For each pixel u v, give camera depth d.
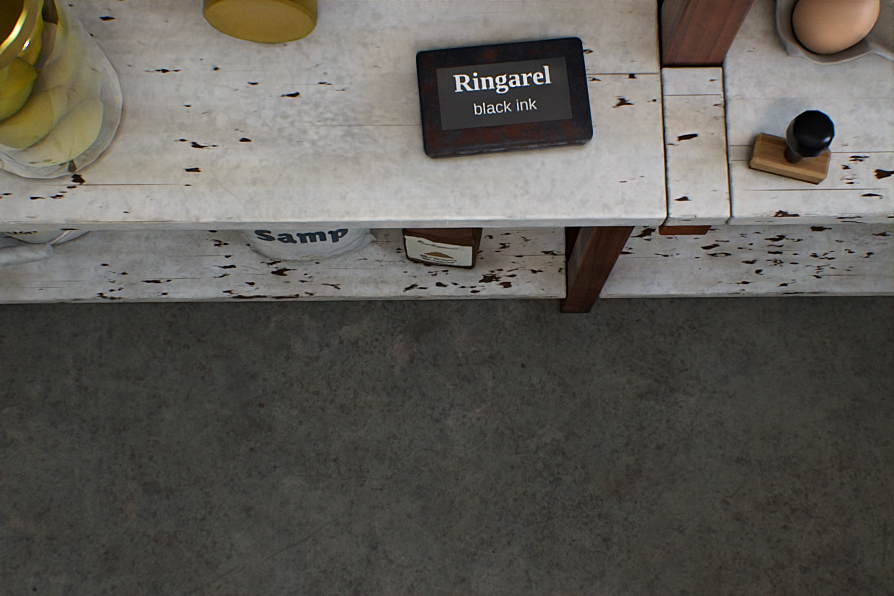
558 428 1.593
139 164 0.777
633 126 0.782
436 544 1.563
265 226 0.782
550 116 0.765
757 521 1.568
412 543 1.563
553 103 0.767
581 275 1.397
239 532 1.566
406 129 0.782
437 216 0.770
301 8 0.739
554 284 1.508
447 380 1.605
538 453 1.586
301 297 1.506
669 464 1.583
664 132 0.783
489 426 1.593
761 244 1.518
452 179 0.775
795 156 0.747
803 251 1.516
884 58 0.791
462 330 1.619
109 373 1.608
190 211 0.771
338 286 1.507
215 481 1.579
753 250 1.516
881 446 1.588
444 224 0.781
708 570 1.556
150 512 1.571
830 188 0.774
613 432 1.591
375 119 0.783
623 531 1.566
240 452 1.587
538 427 1.593
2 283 1.509
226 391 1.603
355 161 0.778
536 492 1.576
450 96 0.768
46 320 1.622
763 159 0.759
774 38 0.794
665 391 1.602
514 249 1.517
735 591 1.551
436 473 1.581
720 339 1.616
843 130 0.781
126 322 1.621
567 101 0.767
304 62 0.791
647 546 1.562
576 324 1.620
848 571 1.556
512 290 1.506
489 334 1.618
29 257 1.345
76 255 1.516
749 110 0.784
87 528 1.567
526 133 0.763
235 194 0.773
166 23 0.797
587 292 1.490
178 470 1.582
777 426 1.593
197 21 0.797
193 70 0.790
